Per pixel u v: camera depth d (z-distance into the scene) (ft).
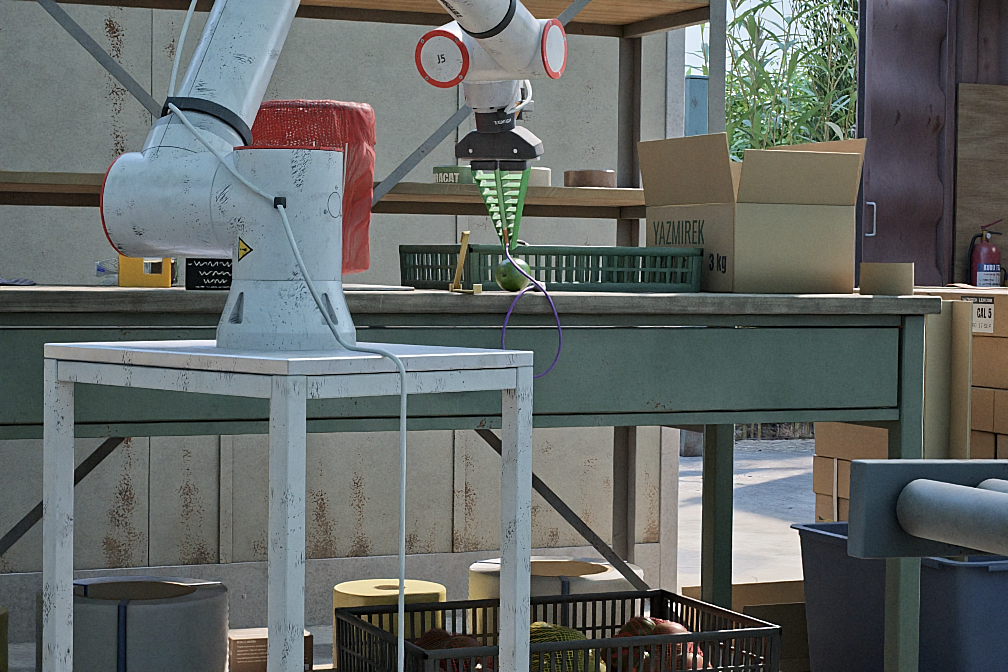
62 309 8.631
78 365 7.157
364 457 16.567
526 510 7.155
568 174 13.075
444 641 10.567
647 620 10.999
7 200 11.923
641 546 17.558
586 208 13.389
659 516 17.639
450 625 16.468
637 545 17.542
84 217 15.609
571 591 12.217
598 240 17.323
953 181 33.390
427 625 12.298
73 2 12.032
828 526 12.208
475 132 9.570
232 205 7.085
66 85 15.520
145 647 11.191
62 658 7.306
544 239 17.125
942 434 11.559
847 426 13.711
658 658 10.736
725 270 10.566
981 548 5.530
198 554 16.054
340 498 16.499
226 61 7.542
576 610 11.538
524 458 7.140
